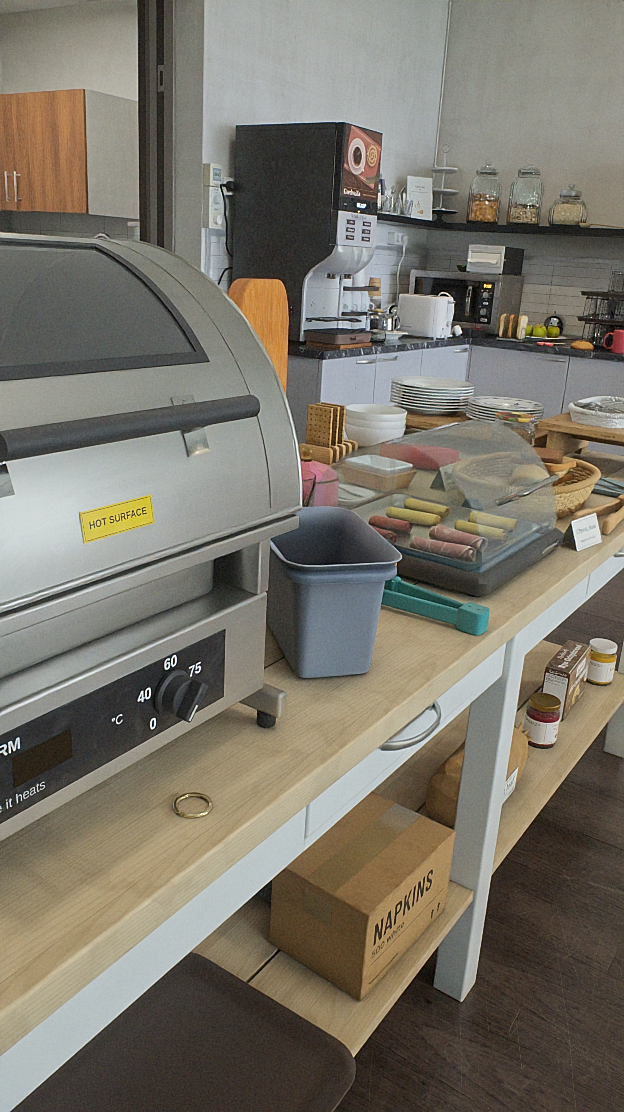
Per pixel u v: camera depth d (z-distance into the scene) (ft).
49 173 15.865
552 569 4.353
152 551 1.945
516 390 13.773
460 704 3.866
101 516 1.805
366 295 12.531
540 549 4.345
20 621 1.660
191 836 2.206
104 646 2.161
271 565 3.273
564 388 13.335
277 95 11.736
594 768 7.353
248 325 2.344
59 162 15.657
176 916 2.366
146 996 3.865
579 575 4.451
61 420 1.751
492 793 4.469
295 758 2.577
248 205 11.171
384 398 12.139
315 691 2.982
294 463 2.355
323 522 3.490
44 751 1.963
